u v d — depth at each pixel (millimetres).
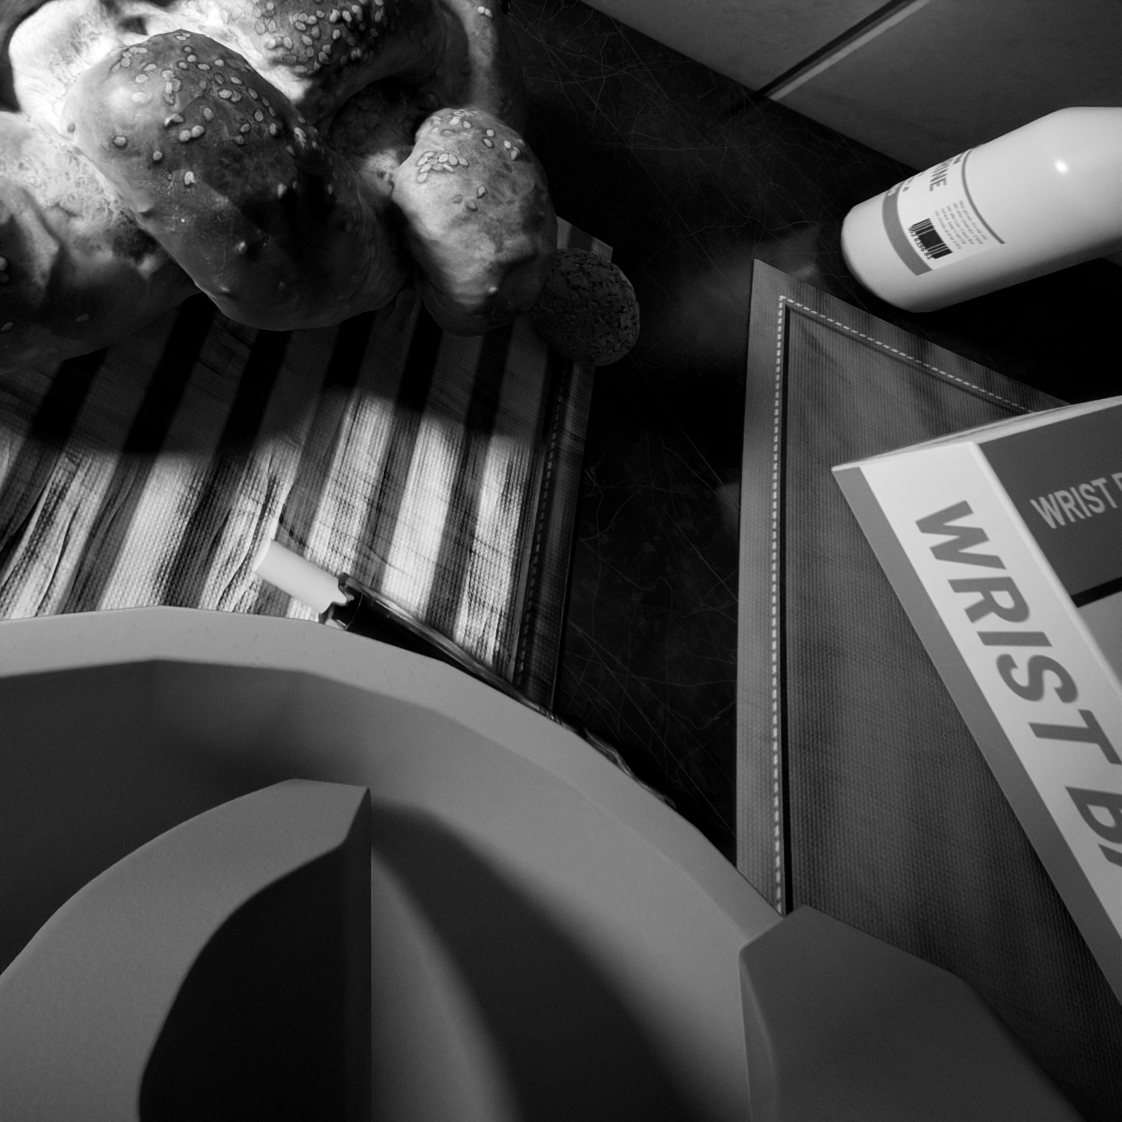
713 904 133
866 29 349
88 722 126
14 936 170
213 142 190
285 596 231
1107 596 265
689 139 354
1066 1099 89
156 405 238
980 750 286
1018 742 276
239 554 231
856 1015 92
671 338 312
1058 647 263
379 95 248
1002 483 269
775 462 305
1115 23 326
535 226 232
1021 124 367
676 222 335
